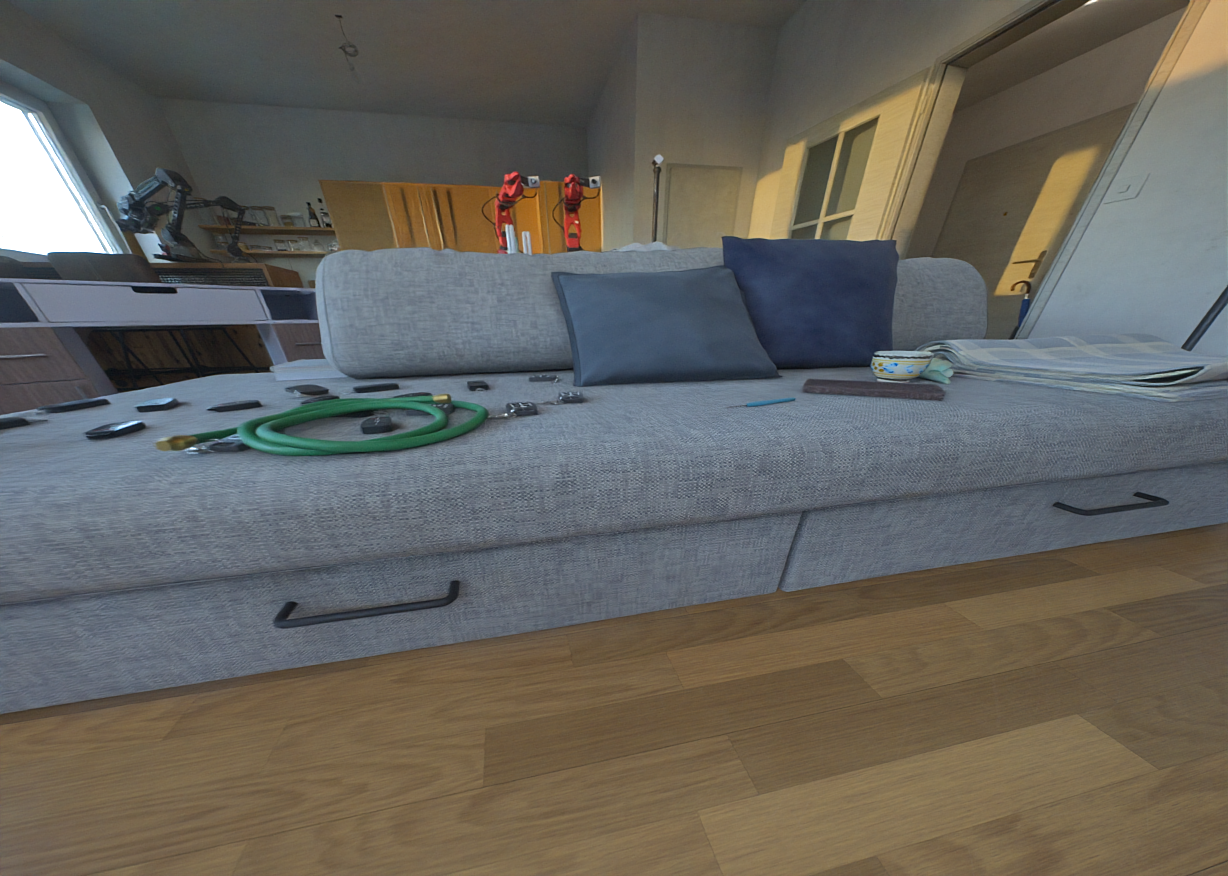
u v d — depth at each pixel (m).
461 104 3.691
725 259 0.915
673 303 0.795
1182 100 1.260
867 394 0.617
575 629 0.619
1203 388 0.583
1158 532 0.771
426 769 0.428
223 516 0.339
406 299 0.851
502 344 0.904
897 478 0.480
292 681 0.537
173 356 2.633
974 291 1.125
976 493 0.597
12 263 1.871
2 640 0.403
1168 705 0.482
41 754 0.451
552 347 0.931
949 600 0.666
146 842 0.372
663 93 2.858
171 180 2.136
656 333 0.764
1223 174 1.208
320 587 0.447
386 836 0.373
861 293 0.884
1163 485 0.686
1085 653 0.558
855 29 2.267
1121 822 0.373
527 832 0.374
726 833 0.370
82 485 0.334
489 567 0.481
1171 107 1.281
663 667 0.548
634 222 3.243
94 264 1.850
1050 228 2.810
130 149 3.150
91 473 0.353
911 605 0.656
